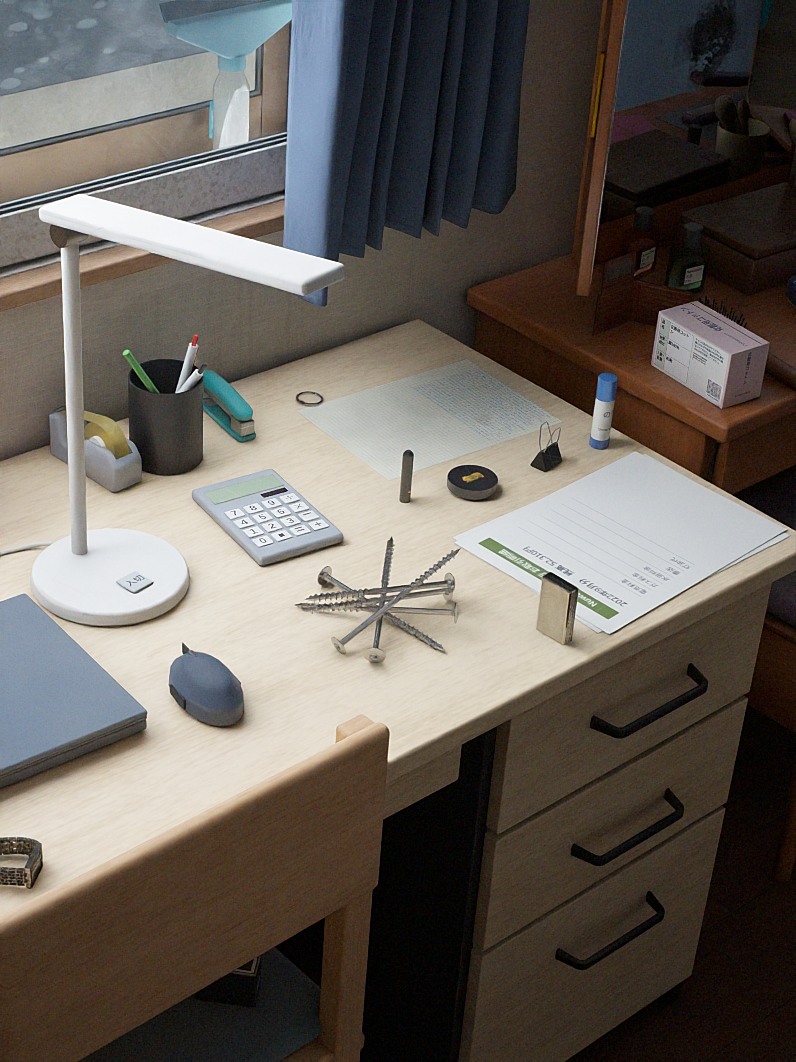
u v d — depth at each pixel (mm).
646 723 1966
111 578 1879
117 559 1907
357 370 2305
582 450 2179
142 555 1916
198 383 2080
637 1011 2351
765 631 2491
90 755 1679
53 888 1539
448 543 1999
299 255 1568
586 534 2027
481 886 1989
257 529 1974
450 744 1748
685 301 2377
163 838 1449
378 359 2332
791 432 2350
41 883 1542
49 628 1789
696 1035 2411
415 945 2101
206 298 2192
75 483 1864
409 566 1959
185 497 2042
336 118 1964
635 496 2098
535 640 1865
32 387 2081
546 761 1937
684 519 2065
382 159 2152
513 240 2508
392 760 1700
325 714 1748
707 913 2596
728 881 2652
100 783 1649
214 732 1716
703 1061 2376
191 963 1533
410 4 2050
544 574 1958
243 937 1566
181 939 1509
